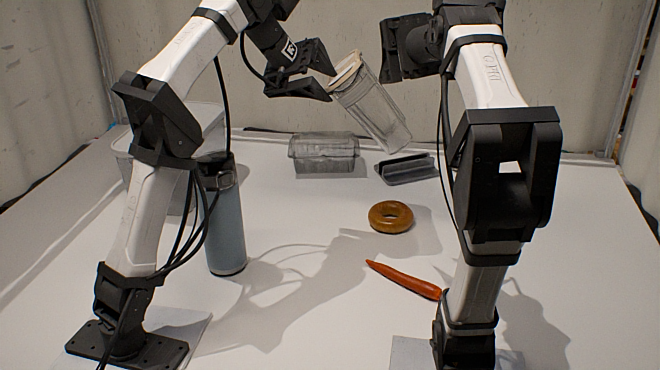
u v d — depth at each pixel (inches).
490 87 22.90
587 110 56.86
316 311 38.43
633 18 52.06
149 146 32.65
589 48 53.79
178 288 40.70
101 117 64.08
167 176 32.18
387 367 34.07
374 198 51.45
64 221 48.64
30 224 48.29
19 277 42.02
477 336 29.00
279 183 54.09
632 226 47.06
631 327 36.84
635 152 52.52
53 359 34.95
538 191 21.72
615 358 34.55
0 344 36.12
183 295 40.02
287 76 38.21
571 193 51.87
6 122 49.90
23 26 51.25
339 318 37.81
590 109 56.84
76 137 60.87
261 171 56.27
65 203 51.26
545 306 38.65
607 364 34.14
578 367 33.95
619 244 44.86
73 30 58.39
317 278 41.51
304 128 64.10
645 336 36.13
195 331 36.43
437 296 38.63
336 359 34.67
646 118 50.68
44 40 53.99
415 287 39.50
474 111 21.49
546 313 38.04
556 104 57.25
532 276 41.47
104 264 32.62
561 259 43.22
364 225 47.59
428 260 43.27
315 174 55.60
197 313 37.90
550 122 21.24
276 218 48.68
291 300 39.43
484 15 26.68
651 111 49.87
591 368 33.88
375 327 37.04
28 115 53.05
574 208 49.61
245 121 65.50
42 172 55.53
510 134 21.95
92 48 61.62
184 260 32.85
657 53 49.67
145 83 31.03
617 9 51.77
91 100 62.28
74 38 58.69
